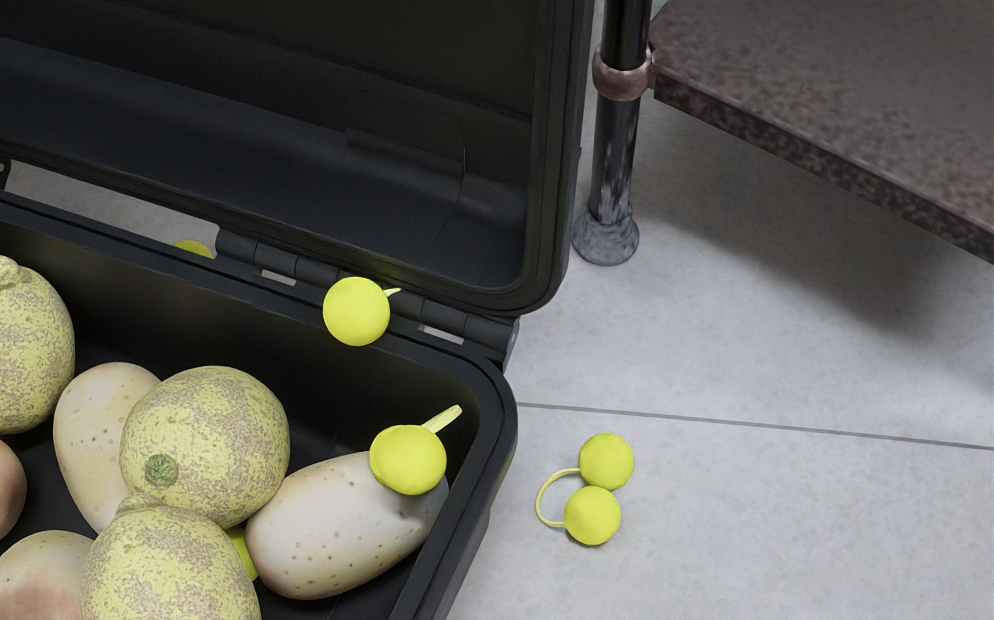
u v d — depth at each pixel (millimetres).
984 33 519
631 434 603
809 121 497
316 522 503
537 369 616
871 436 604
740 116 506
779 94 503
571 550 581
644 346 622
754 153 669
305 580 515
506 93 436
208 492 473
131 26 471
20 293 521
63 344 545
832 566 578
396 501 514
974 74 510
